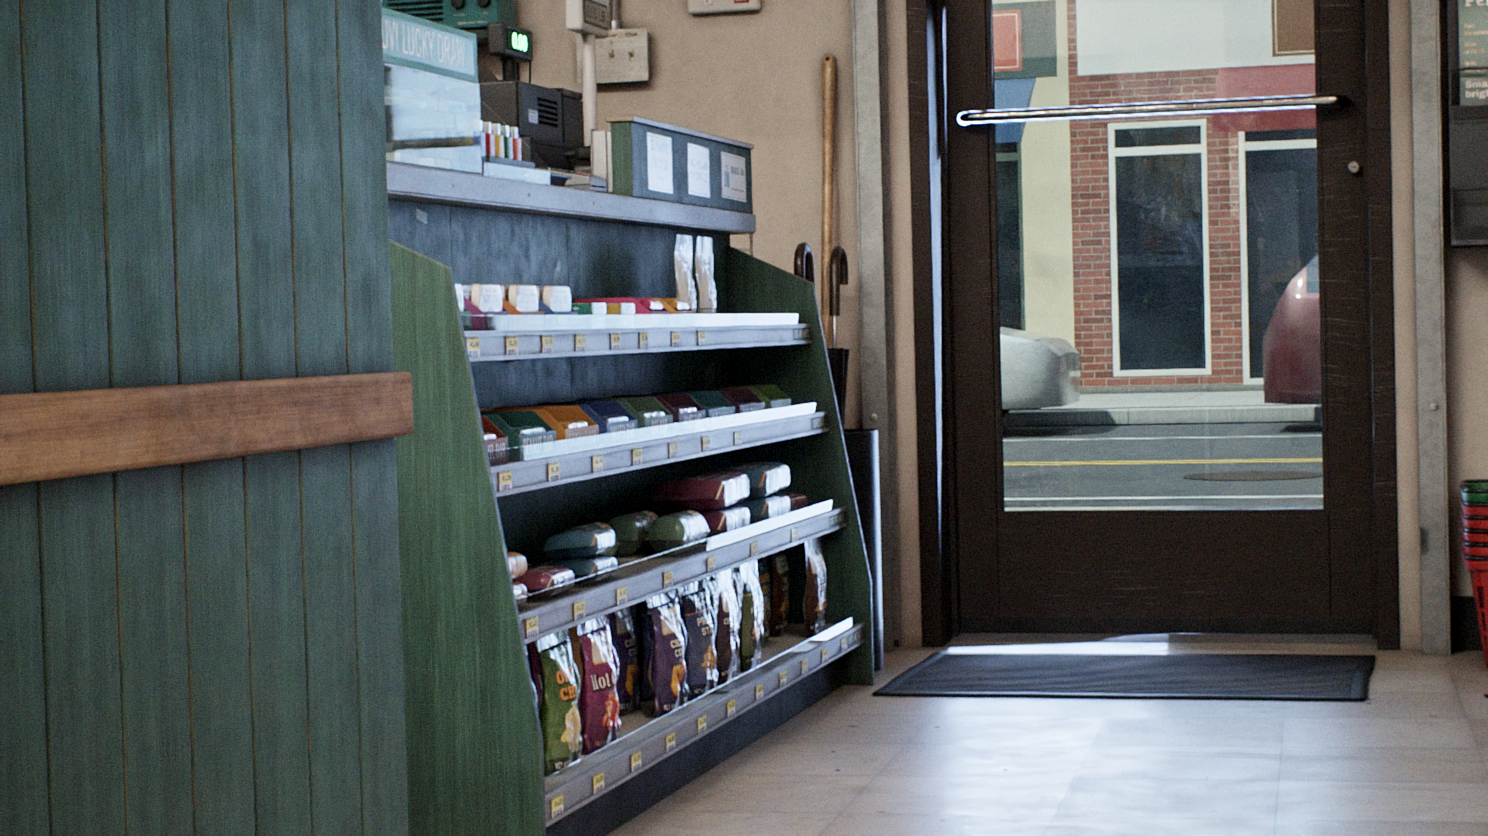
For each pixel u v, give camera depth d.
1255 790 3.755
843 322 5.550
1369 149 5.244
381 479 1.968
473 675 3.145
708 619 4.039
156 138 1.631
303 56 1.845
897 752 4.174
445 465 3.144
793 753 4.192
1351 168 5.382
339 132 1.907
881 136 5.505
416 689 3.166
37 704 1.481
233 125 1.737
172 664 1.639
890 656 5.384
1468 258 5.208
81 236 1.538
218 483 1.705
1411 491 5.256
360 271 1.937
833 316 5.285
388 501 1.981
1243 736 4.239
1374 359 5.258
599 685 3.522
